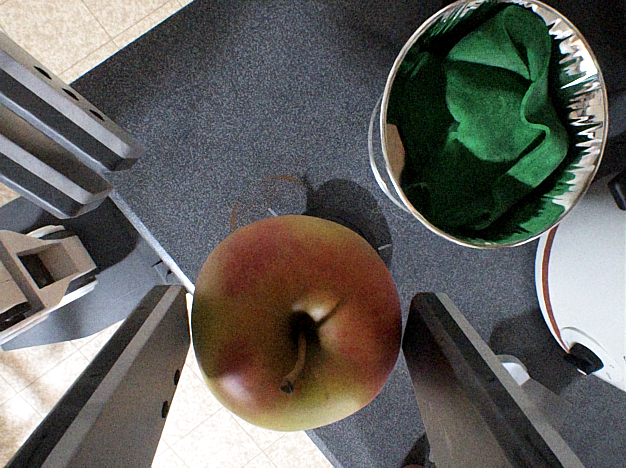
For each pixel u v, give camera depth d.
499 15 0.324
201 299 0.090
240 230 0.098
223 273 0.087
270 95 0.397
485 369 0.068
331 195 0.421
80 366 1.282
